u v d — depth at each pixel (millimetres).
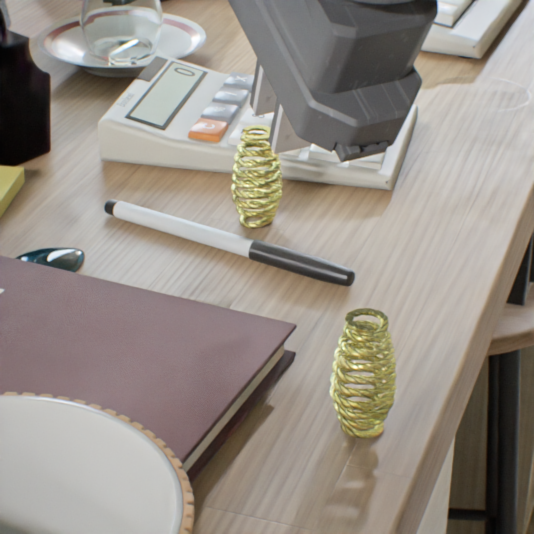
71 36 947
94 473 383
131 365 572
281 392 585
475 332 630
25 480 390
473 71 925
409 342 621
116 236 710
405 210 739
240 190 759
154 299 621
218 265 683
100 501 385
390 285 667
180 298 621
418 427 563
